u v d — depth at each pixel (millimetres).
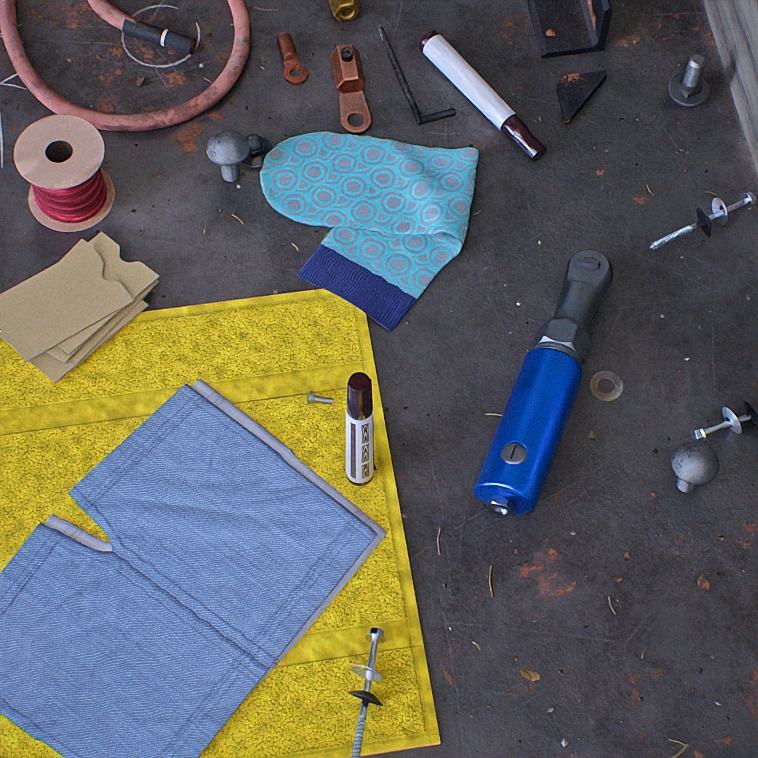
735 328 1158
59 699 1016
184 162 1218
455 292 1169
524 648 1045
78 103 1242
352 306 1157
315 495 1083
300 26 1280
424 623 1052
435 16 1286
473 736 1018
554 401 1079
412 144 1229
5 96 1244
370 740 1012
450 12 1288
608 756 1013
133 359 1135
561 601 1060
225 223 1193
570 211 1202
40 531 1068
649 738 1019
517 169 1219
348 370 1133
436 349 1146
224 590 1051
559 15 1280
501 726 1021
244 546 1065
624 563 1073
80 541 1068
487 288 1170
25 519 1078
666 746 1017
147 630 1038
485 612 1056
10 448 1102
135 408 1117
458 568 1070
